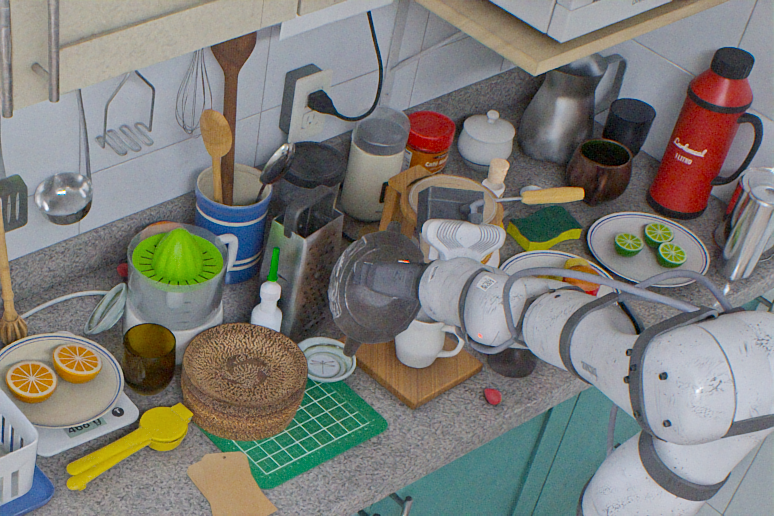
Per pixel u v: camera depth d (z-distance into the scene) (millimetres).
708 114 2158
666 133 2392
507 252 2224
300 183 2108
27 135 1909
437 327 1936
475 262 1420
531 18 1890
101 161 2027
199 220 2080
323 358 2011
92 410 1893
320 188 1913
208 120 1901
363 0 1944
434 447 1911
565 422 2205
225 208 2025
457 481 2125
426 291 1450
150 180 2116
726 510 2633
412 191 1823
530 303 1262
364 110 2316
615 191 2286
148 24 1481
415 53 2297
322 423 1930
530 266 2184
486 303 1286
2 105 1384
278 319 1964
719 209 2330
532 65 1868
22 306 2081
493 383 2007
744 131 2262
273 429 1895
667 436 1019
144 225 2145
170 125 2064
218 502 1817
